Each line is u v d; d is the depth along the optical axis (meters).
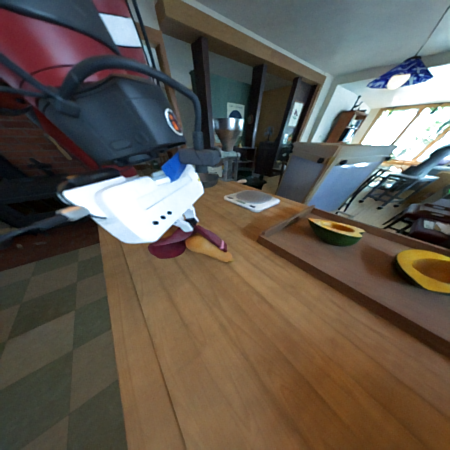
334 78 2.777
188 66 2.482
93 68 0.073
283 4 1.279
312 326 0.194
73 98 0.090
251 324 0.194
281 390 0.144
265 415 0.131
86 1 0.080
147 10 1.245
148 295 0.226
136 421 0.127
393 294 0.230
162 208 0.154
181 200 0.192
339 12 1.346
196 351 0.169
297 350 0.172
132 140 0.113
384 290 0.236
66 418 0.556
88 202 0.100
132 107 0.095
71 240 1.468
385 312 0.196
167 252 0.299
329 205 1.051
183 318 0.199
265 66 1.998
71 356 0.709
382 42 1.747
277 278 0.258
